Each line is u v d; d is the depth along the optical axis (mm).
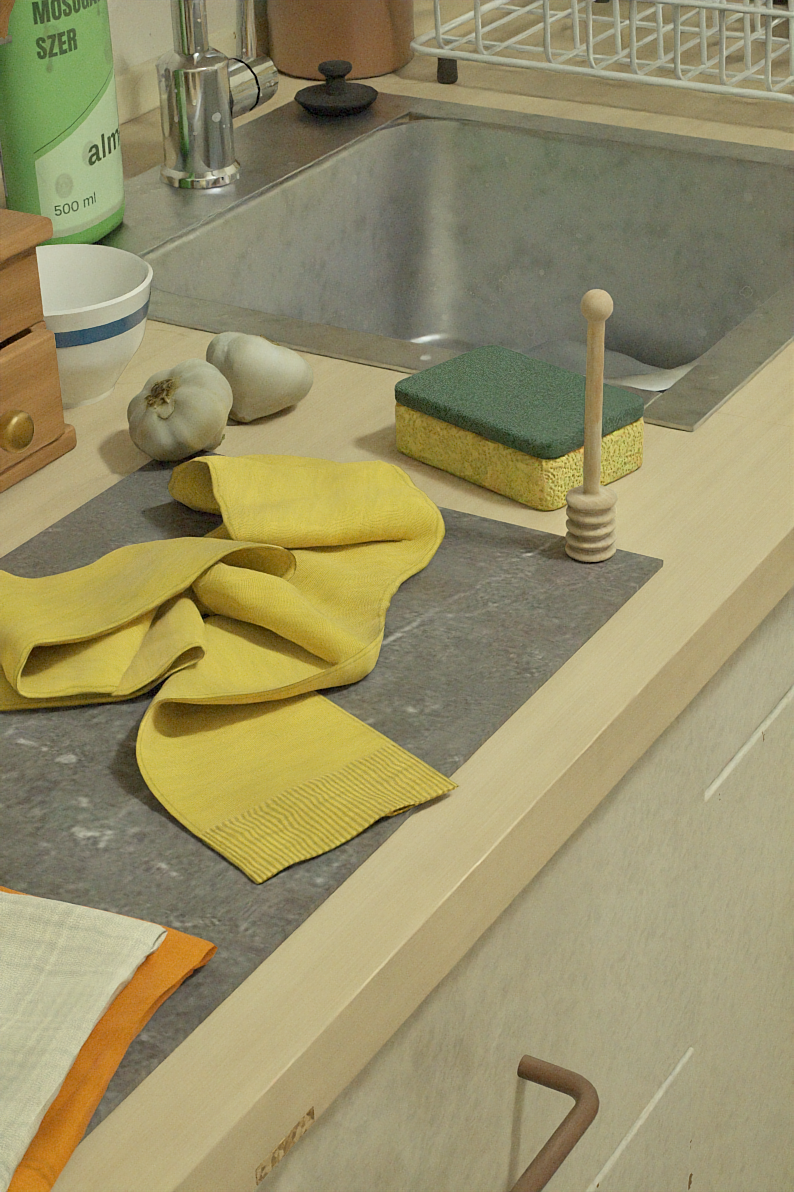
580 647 829
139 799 745
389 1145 758
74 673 798
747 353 1060
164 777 748
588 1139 930
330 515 887
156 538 911
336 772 751
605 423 931
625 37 1566
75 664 803
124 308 1007
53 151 1172
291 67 1495
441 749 766
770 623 996
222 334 1005
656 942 948
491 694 797
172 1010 649
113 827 731
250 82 1313
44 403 963
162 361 1081
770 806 1058
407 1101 762
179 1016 647
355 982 663
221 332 1107
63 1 1146
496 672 810
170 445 956
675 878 951
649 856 916
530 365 983
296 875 705
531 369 979
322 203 1340
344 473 917
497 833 728
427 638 833
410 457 979
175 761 759
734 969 1067
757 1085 1147
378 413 1020
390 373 1060
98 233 1216
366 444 992
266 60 1330
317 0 1463
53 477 972
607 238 1375
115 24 1403
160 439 954
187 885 702
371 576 864
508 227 1408
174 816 732
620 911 901
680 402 1013
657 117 1401
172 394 958
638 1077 968
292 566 862
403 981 685
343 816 725
